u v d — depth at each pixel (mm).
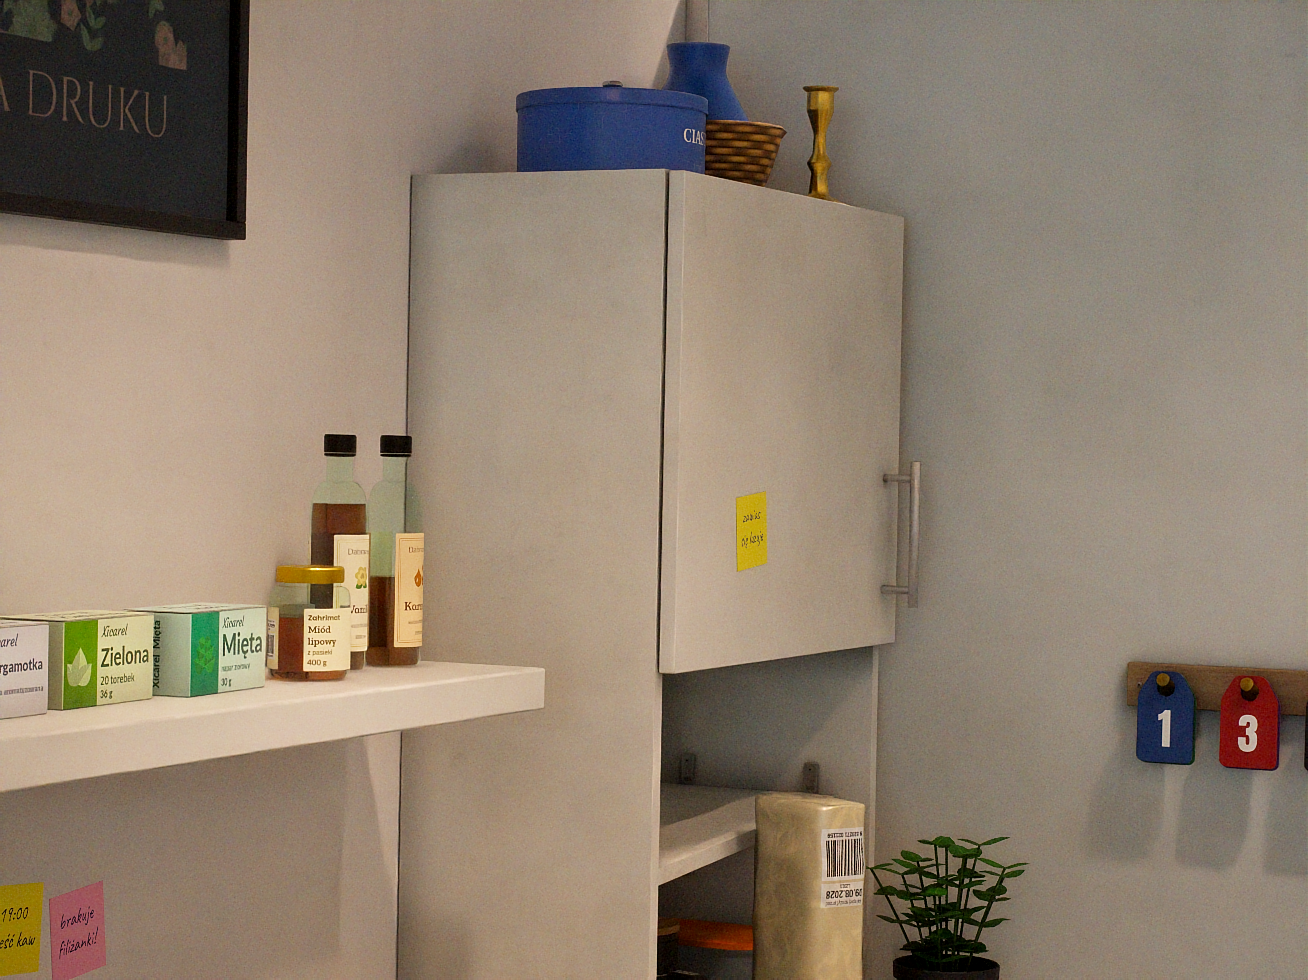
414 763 3063
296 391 2879
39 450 2522
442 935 3051
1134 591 3400
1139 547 3397
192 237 2716
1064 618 3436
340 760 2968
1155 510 3388
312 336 2902
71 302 2557
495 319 3017
